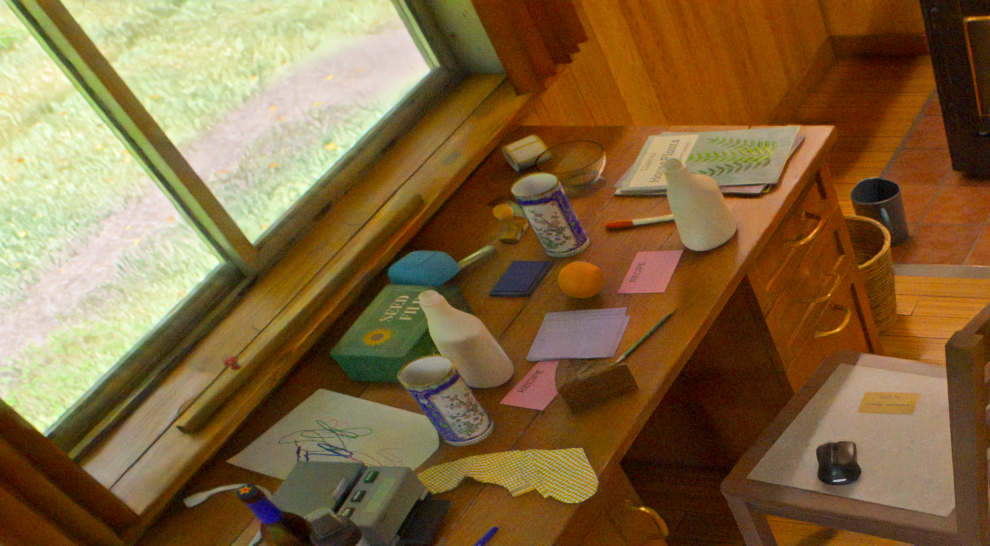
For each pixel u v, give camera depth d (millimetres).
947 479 2241
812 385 2469
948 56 3192
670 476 3012
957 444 1940
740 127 2609
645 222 2434
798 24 3906
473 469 2051
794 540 2809
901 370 2450
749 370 2629
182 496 2166
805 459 2338
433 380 2084
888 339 3189
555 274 2390
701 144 2567
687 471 3012
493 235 2516
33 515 1862
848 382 2452
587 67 3020
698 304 2250
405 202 2462
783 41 3841
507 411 2154
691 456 2985
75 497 1949
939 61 3252
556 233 2373
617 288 2325
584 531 2054
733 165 2495
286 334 2269
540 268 2392
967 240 3373
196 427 2146
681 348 2179
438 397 2021
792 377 2636
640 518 2199
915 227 3452
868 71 4049
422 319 2248
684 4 3337
